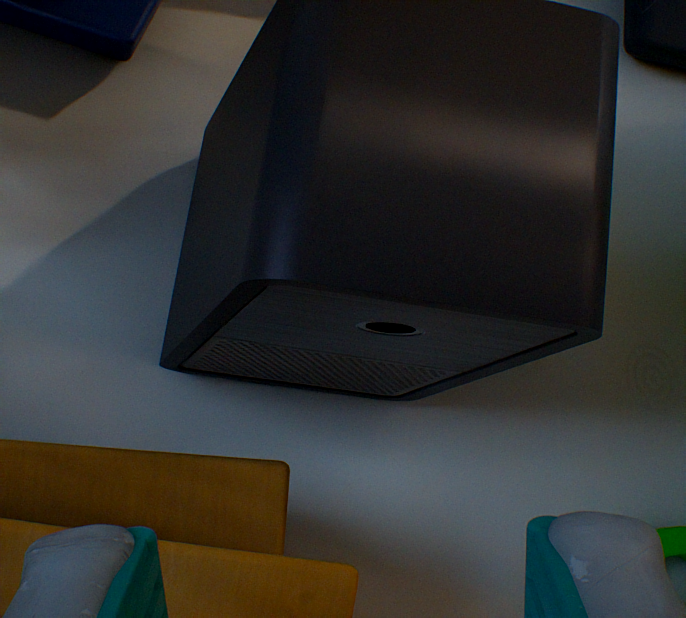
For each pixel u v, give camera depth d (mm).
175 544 153
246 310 210
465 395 303
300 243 185
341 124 192
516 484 301
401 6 202
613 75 212
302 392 292
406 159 194
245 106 229
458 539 293
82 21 284
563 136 203
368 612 282
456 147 197
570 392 312
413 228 191
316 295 193
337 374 266
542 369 311
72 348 280
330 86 194
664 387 320
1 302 278
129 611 113
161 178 297
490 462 300
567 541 119
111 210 291
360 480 290
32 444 200
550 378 311
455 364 240
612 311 322
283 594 154
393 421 296
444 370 248
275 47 209
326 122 192
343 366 255
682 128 345
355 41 197
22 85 294
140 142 298
